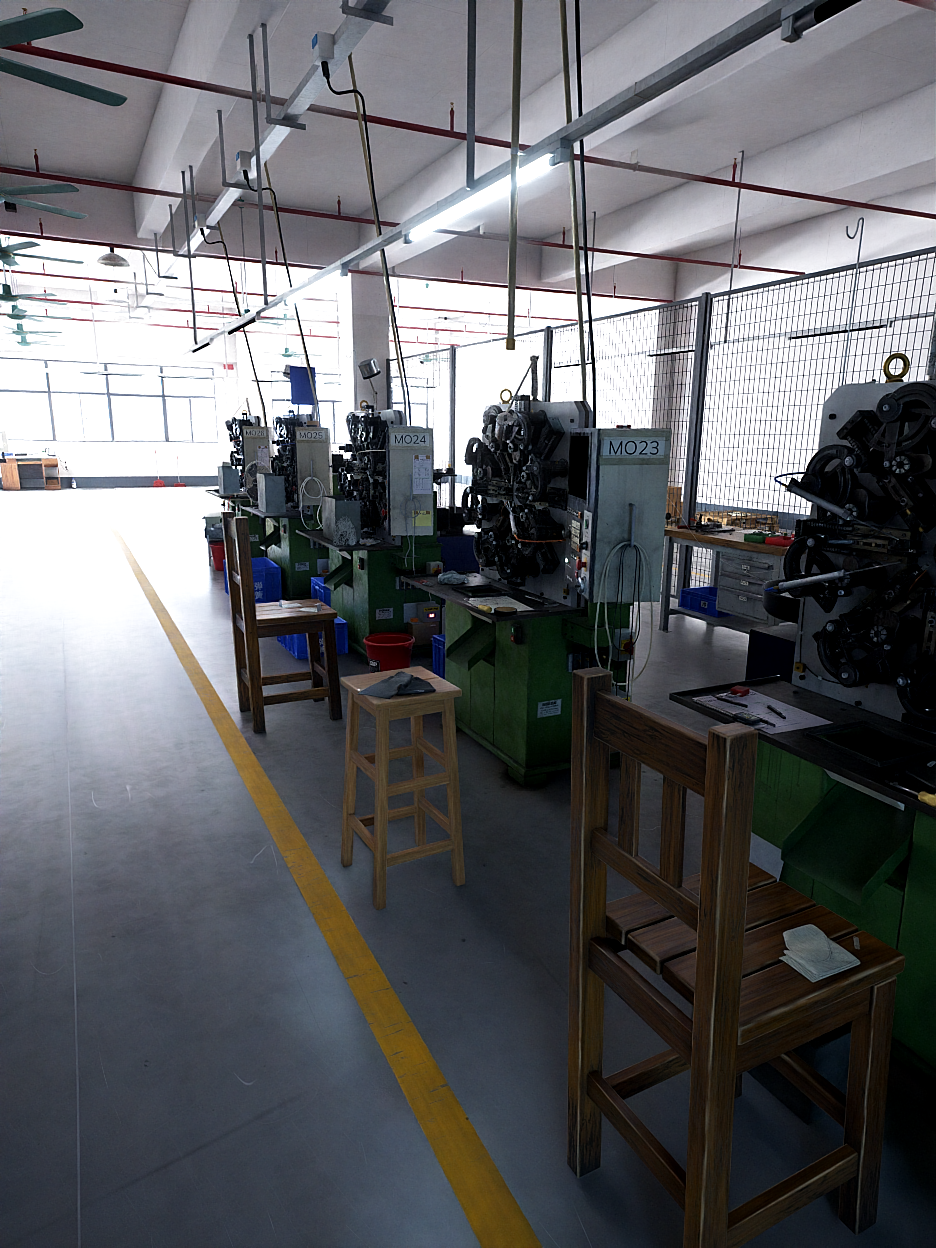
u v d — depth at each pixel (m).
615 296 13.958
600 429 2.768
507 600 3.570
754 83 5.677
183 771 3.680
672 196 10.593
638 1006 1.466
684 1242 1.410
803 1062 1.706
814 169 8.676
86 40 6.823
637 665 5.407
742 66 5.438
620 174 10.024
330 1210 1.643
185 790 3.488
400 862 2.652
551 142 2.423
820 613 2.314
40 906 2.654
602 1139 1.807
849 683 2.090
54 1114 1.868
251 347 20.808
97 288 18.909
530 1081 1.959
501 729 3.725
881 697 2.166
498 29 6.484
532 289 13.253
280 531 7.246
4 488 18.955
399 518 4.678
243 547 3.922
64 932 2.519
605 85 6.701
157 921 2.572
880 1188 1.712
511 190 2.550
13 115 8.501
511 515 3.514
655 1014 1.425
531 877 2.833
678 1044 1.378
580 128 2.305
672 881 1.343
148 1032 2.109
